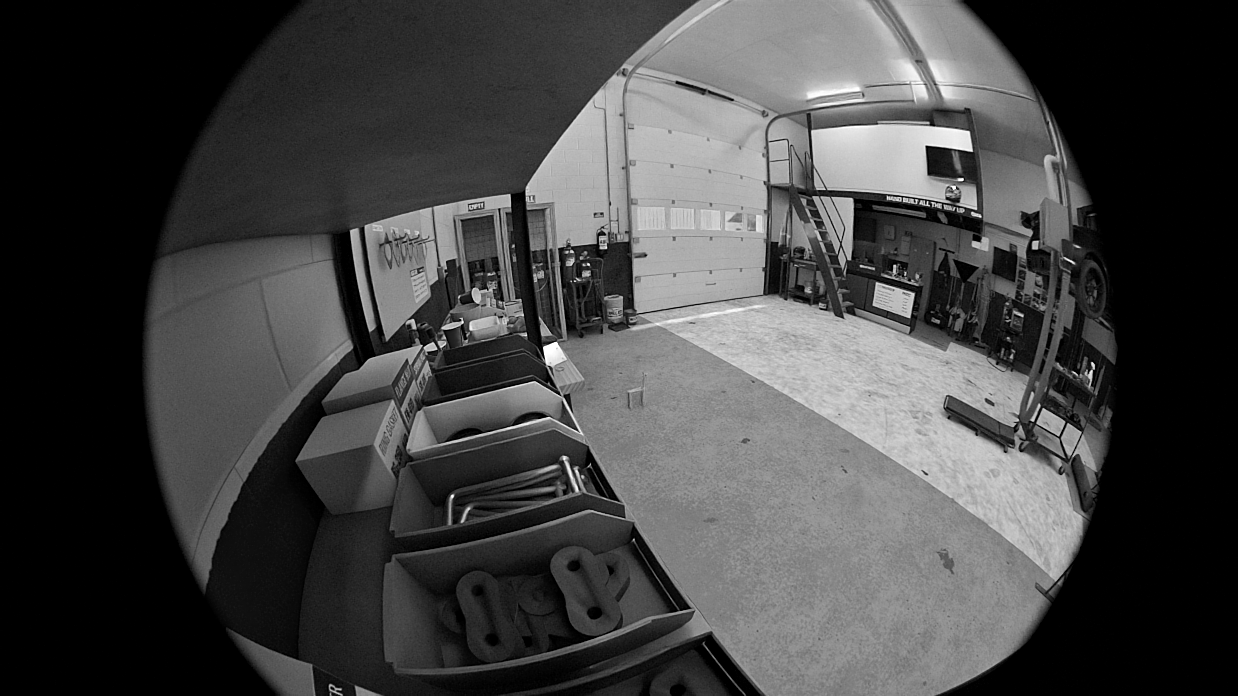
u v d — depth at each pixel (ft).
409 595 0.516
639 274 14.971
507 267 10.431
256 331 0.607
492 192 1.794
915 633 1.461
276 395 0.734
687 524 4.443
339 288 1.541
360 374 1.363
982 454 3.776
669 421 7.176
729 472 5.462
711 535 4.186
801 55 7.158
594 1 0.213
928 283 13.315
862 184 12.421
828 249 15.783
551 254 12.882
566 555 0.743
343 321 1.594
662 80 11.317
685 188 14.217
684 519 4.546
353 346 1.730
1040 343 2.349
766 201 16.831
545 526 0.741
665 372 9.569
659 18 0.263
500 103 0.533
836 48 5.590
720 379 8.957
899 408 6.475
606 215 13.275
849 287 15.177
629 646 0.547
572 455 1.258
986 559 1.597
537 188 11.446
